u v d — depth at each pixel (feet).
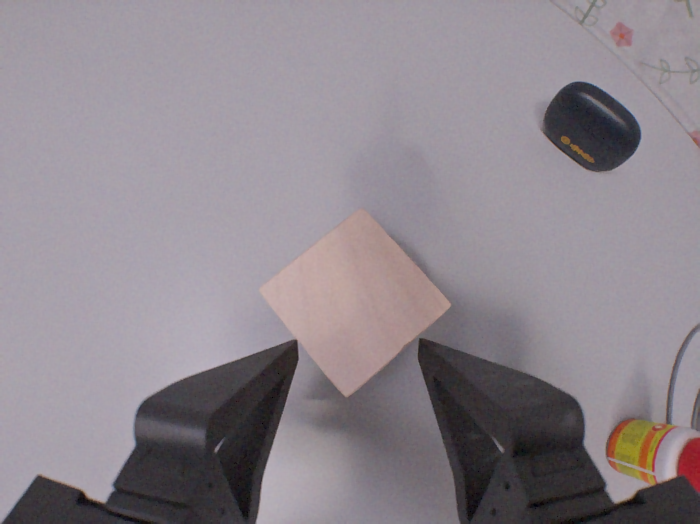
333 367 0.377
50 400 0.514
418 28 0.733
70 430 0.499
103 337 0.548
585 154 0.574
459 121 0.653
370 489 0.481
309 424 0.511
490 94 0.674
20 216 0.622
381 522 0.464
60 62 0.764
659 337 0.527
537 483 0.181
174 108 0.679
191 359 0.539
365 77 0.686
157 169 0.637
